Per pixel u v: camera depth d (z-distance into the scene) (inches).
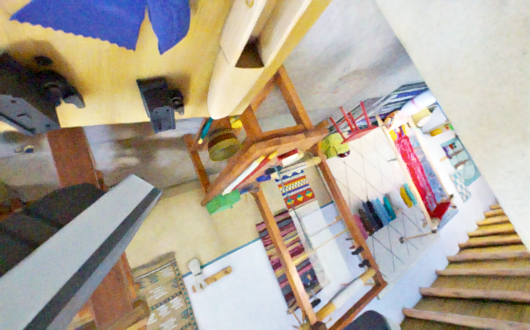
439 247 178.34
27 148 42.86
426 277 159.81
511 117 11.27
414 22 13.45
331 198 146.13
